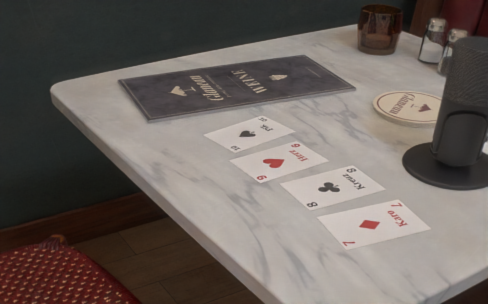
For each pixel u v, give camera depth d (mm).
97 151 1486
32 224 1496
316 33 1102
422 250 567
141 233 1655
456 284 529
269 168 693
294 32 1578
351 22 1655
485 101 616
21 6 1187
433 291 517
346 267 546
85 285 881
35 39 1244
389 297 511
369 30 1124
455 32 892
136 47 1376
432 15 1608
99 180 1539
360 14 1654
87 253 1574
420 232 591
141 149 727
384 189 658
